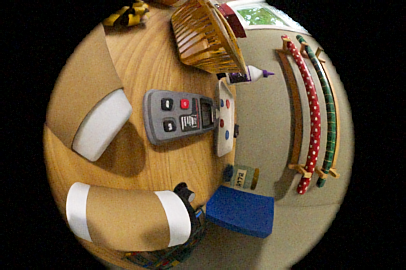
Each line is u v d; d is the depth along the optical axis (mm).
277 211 240
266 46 186
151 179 89
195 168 157
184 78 111
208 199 225
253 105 338
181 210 60
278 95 254
